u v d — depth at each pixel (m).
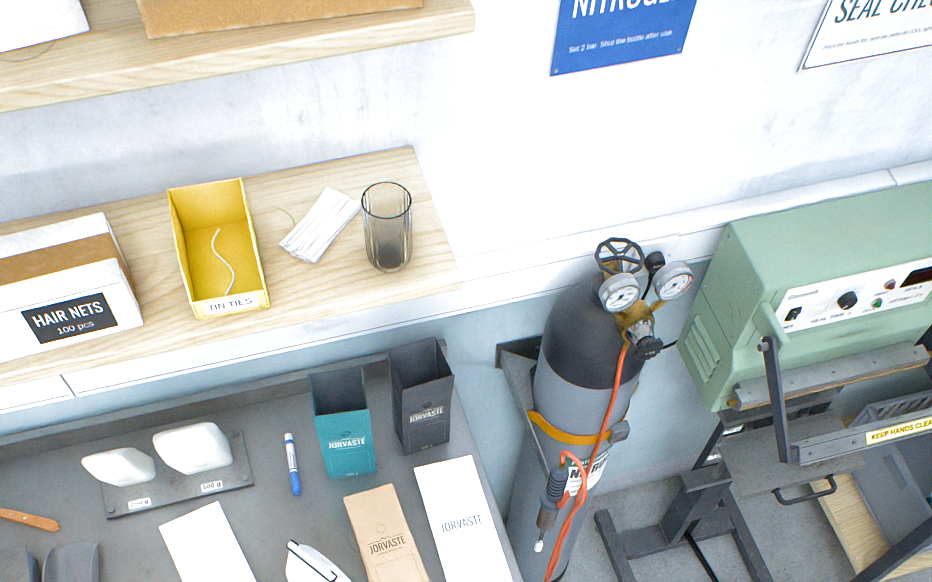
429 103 1.171
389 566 1.454
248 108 1.100
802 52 1.277
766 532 2.556
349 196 1.178
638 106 1.281
